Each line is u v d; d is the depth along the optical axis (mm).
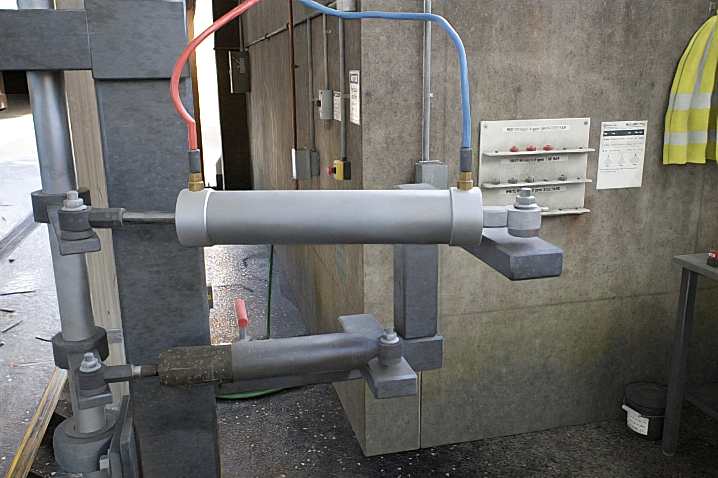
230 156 8162
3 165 11818
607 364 2998
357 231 555
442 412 2849
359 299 2696
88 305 788
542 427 2998
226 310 4558
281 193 566
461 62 540
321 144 3284
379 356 731
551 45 2553
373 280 2618
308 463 2779
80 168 2532
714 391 2728
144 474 814
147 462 811
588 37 2582
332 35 2839
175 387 685
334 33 2796
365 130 2460
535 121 2603
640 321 2982
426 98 2451
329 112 2932
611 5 2572
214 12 7710
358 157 2533
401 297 876
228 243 572
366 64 2401
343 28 2555
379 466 2752
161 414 800
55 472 2740
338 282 3111
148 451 808
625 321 2962
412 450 2864
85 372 672
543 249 559
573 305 2874
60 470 2753
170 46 690
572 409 3013
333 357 707
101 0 664
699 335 3084
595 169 2734
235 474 2711
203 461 829
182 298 771
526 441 2921
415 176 2496
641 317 2978
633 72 2666
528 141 2617
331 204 555
